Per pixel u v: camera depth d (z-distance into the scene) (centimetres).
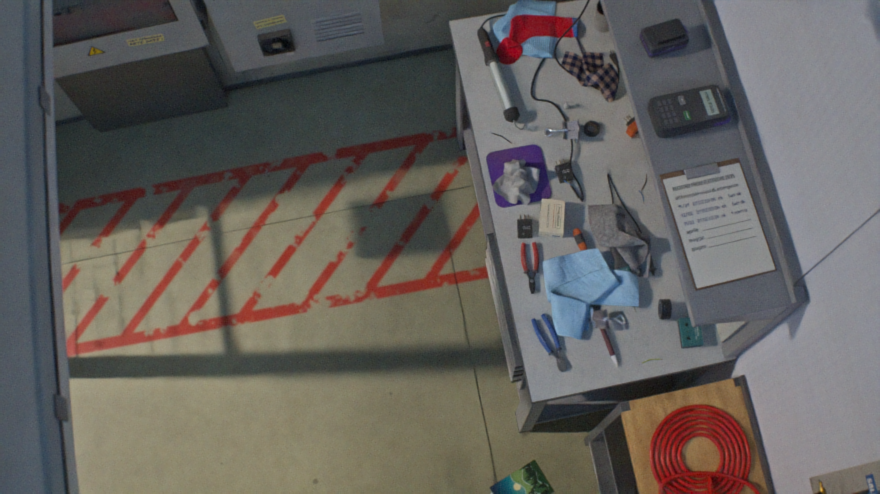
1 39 97.6
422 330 386.2
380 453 370.6
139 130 414.8
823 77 199.0
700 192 237.1
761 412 277.2
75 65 329.4
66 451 88.0
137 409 375.7
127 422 374.0
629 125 311.3
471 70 322.4
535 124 316.0
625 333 293.7
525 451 370.8
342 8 328.9
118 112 400.5
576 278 298.4
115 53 328.3
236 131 414.3
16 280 89.0
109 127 411.5
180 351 383.3
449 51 426.4
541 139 314.3
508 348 320.5
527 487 366.2
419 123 415.1
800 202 223.8
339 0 323.9
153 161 410.0
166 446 371.1
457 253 396.4
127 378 379.7
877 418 201.1
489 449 371.1
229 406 376.3
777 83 223.9
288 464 369.1
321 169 408.4
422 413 375.6
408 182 406.4
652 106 240.0
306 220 401.1
